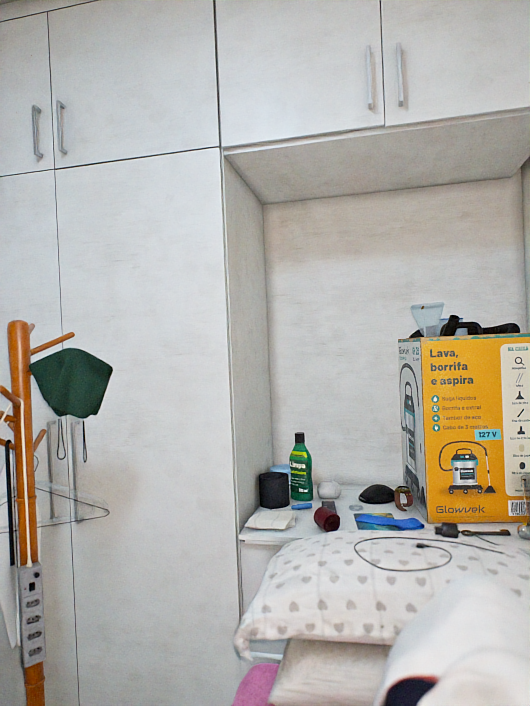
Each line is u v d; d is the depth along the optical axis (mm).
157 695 1572
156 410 1553
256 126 1464
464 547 1137
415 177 1789
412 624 847
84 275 1601
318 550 1188
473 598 794
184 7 1507
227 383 1499
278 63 1445
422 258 1915
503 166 1713
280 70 1444
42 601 1293
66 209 1611
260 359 1897
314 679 1028
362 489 1916
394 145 1492
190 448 1530
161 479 1554
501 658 695
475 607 777
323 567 1109
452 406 1513
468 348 1507
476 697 696
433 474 1521
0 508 1355
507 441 1500
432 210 1903
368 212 1957
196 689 1541
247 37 1465
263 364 1946
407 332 1933
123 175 1563
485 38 1319
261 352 1919
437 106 1349
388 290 1946
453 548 1133
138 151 1550
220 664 1522
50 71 1620
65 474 1631
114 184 1571
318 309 2009
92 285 1595
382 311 1953
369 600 1023
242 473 1583
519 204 1834
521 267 1837
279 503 1730
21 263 1653
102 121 1576
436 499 1521
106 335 1588
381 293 1952
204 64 1496
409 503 1611
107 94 1570
